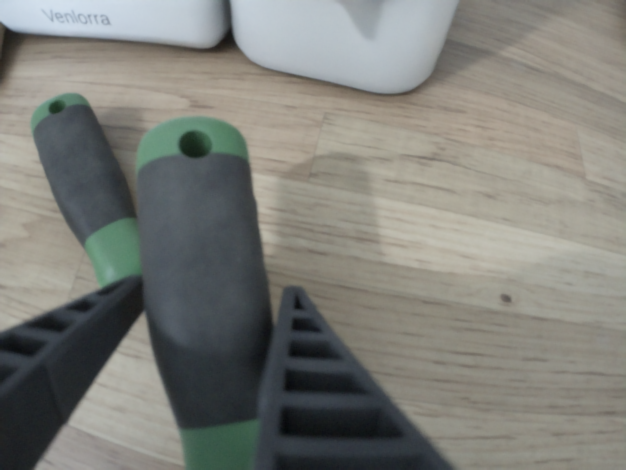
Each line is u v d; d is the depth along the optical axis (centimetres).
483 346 15.3
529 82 21.8
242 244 9.4
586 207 18.4
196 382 8.1
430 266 16.6
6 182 17.0
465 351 15.2
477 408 14.3
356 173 18.1
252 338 8.8
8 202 16.5
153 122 18.7
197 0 16.6
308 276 16.1
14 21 19.1
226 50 20.9
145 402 13.7
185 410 8.1
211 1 17.0
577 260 17.2
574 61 23.4
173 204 9.1
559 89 21.9
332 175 18.0
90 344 7.5
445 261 16.7
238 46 21.1
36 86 19.6
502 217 17.8
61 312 7.8
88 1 17.1
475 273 16.6
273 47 18.3
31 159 17.6
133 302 9.8
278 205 17.3
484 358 15.2
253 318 8.9
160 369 8.4
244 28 17.9
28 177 17.1
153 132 9.7
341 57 17.9
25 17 18.7
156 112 19.0
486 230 17.4
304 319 8.8
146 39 19.5
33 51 20.9
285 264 16.2
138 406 13.6
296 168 18.1
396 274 16.4
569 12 26.3
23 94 19.3
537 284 16.5
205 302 8.6
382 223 17.2
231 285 8.9
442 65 21.5
